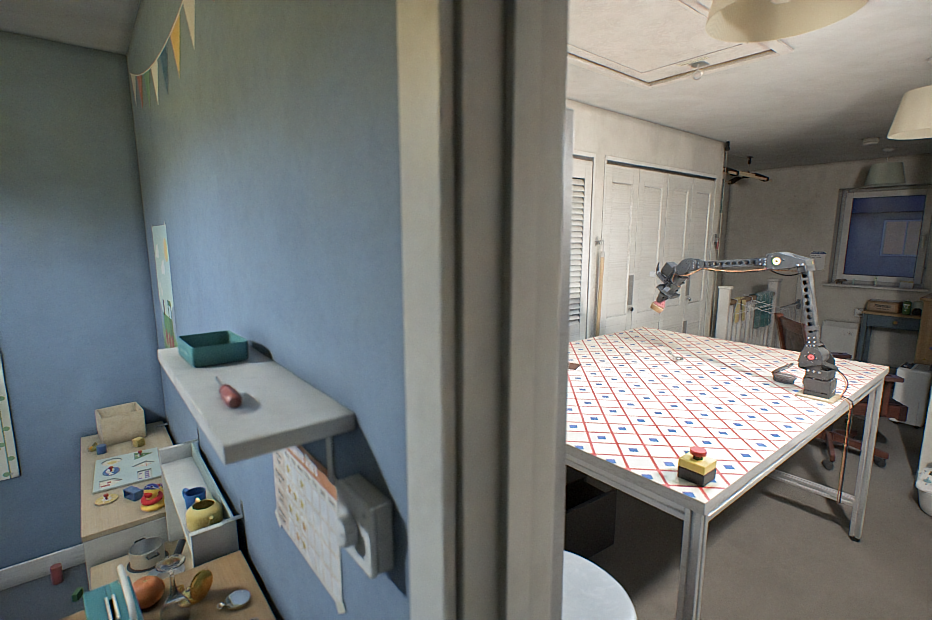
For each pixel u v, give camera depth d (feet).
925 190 15.726
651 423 5.187
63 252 6.789
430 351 1.349
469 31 1.195
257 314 2.902
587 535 7.045
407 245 1.387
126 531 5.013
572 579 3.428
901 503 8.991
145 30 5.264
